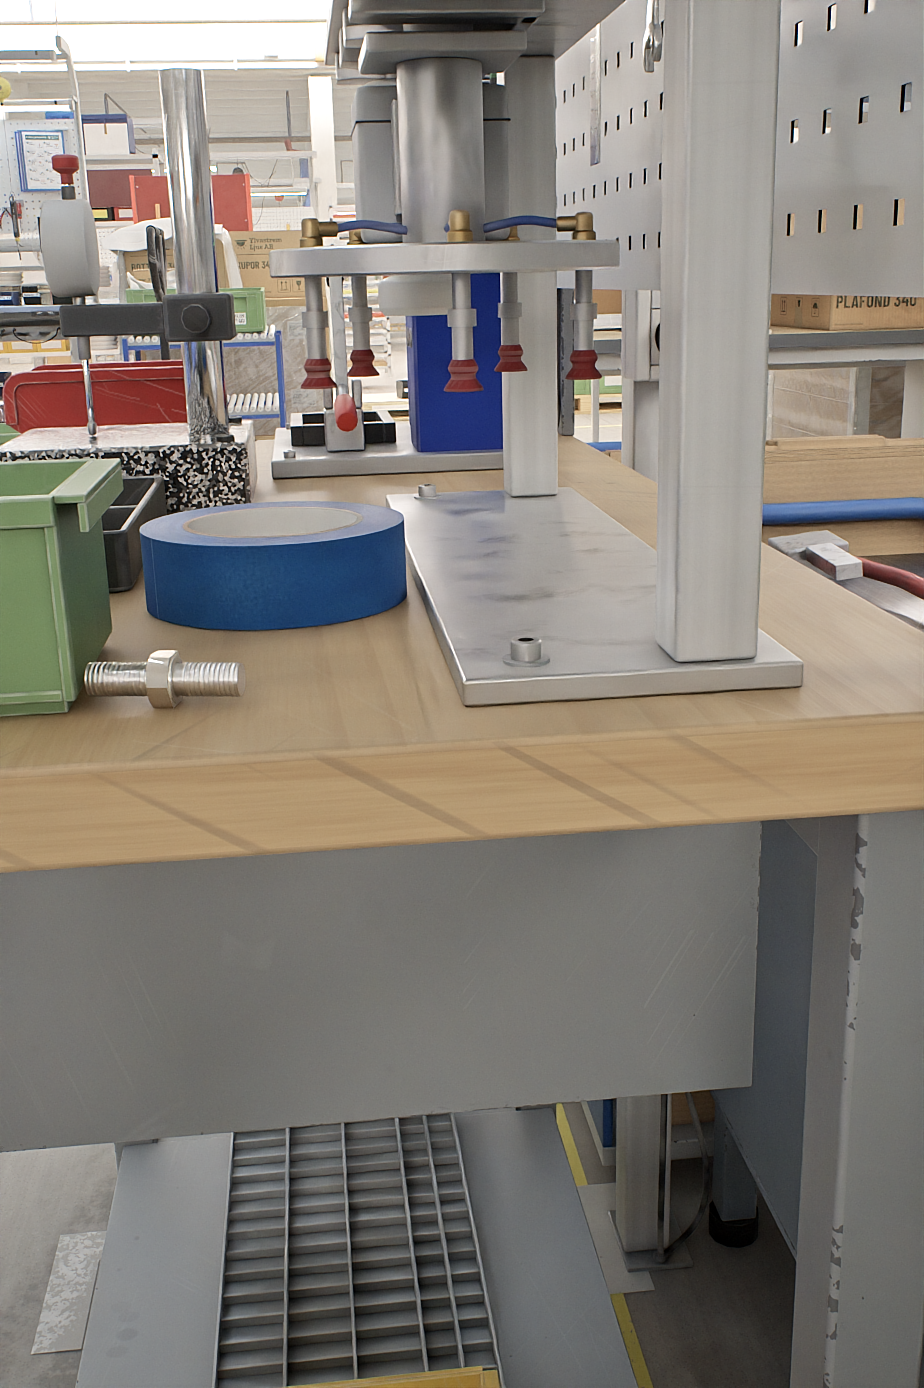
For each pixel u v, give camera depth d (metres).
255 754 0.433
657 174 0.817
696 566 0.473
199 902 0.662
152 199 9.360
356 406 1.066
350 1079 0.698
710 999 0.709
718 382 0.456
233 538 0.592
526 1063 0.707
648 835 0.679
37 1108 0.683
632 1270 1.504
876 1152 0.520
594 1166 1.686
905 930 0.494
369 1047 0.695
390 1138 1.397
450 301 0.749
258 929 0.669
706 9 0.423
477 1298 1.169
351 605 0.595
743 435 0.462
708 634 0.480
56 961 0.662
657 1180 1.504
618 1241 1.546
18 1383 1.376
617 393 10.716
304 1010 0.685
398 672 0.518
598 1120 1.613
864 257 0.527
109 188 10.144
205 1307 1.189
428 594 0.599
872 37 0.508
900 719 0.454
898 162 0.493
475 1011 0.696
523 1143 1.401
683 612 0.477
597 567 0.644
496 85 0.651
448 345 1.033
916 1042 0.508
